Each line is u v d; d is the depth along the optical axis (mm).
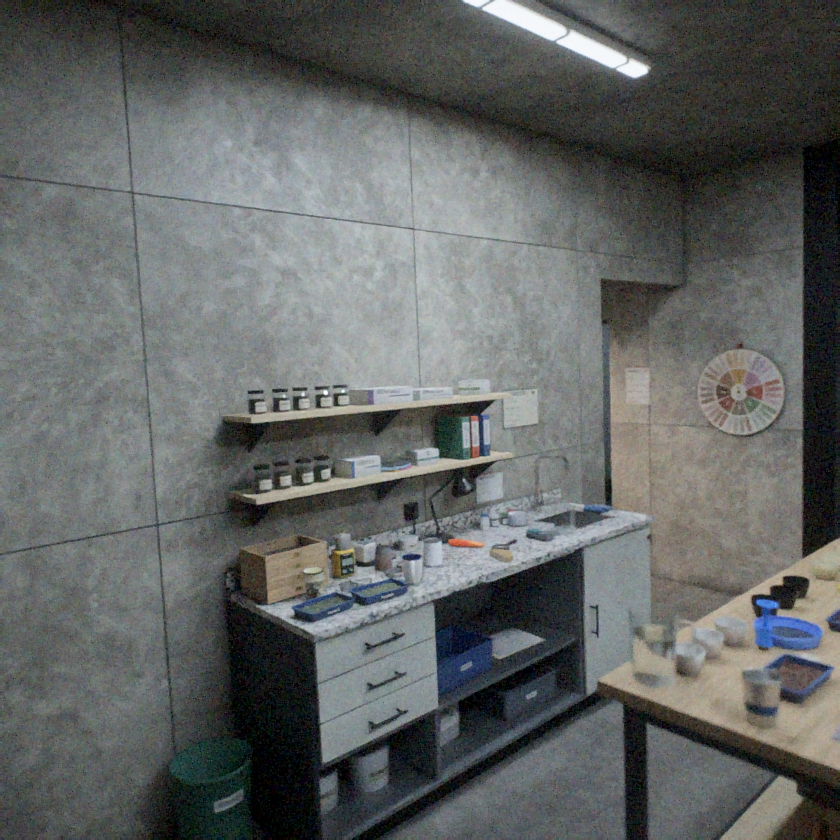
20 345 2266
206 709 2743
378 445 3281
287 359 2936
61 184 2338
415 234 3392
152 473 2569
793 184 4564
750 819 2232
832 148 4378
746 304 4857
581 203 4293
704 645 1898
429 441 3500
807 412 4621
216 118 2690
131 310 2499
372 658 2500
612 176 4509
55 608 2363
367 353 3219
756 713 1555
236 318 2774
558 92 3386
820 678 1703
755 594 2231
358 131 3144
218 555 2755
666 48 2948
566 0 2515
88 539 2427
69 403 2371
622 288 5572
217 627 2763
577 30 2673
